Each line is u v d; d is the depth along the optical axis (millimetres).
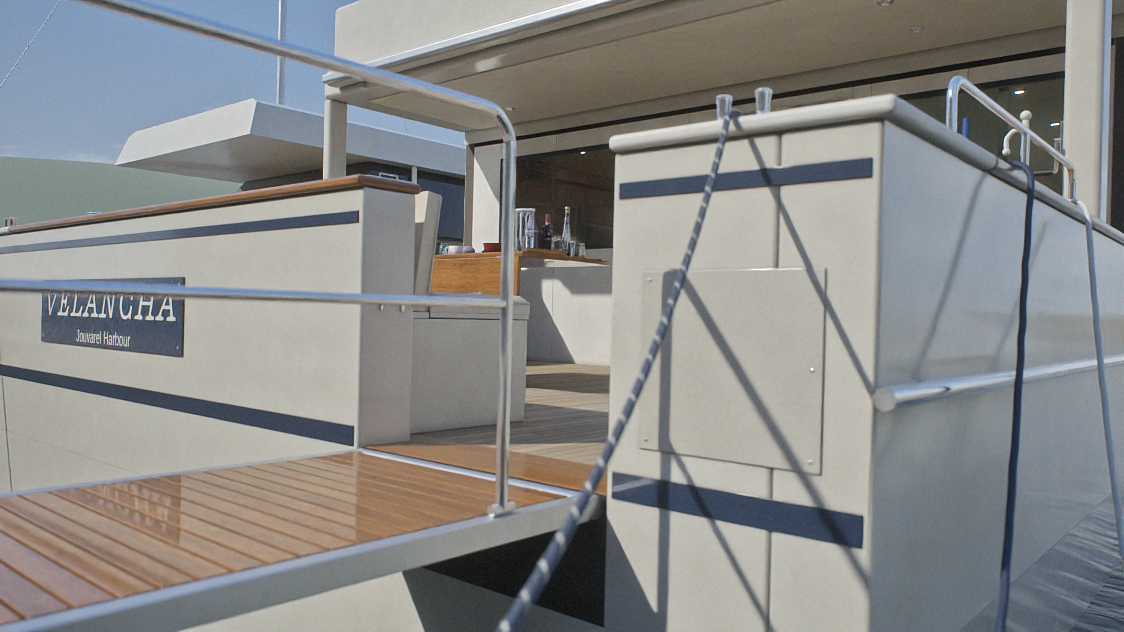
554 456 2388
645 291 1803
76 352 3882
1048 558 2886
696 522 1720
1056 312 2624
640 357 1816
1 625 1049
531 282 7358
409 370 2611
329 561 1358
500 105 6833
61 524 1526
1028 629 2877
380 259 2519
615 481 1850
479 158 7806
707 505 1699
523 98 6593
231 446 2949
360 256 2475
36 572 1252
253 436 2854
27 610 1097
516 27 5180
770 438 1610
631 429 1829
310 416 2633
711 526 1697
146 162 10242
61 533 1467
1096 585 4198
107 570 1270
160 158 9938
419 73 6065
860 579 1499
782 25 4818
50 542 1410
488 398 3012
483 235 7758
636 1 4680
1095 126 3355
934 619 1762
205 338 3082
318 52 1335
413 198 2608
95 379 3735
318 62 1336
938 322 1740
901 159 1551
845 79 5546
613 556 1856
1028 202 2036
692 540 1725
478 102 1595
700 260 1721
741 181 1658
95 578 1231
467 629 2156
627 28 4967
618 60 5553
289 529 1531
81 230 3862
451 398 2878
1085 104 3377
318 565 1343
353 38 6658
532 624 2009
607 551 1868
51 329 4070
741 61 5509
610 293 6792
